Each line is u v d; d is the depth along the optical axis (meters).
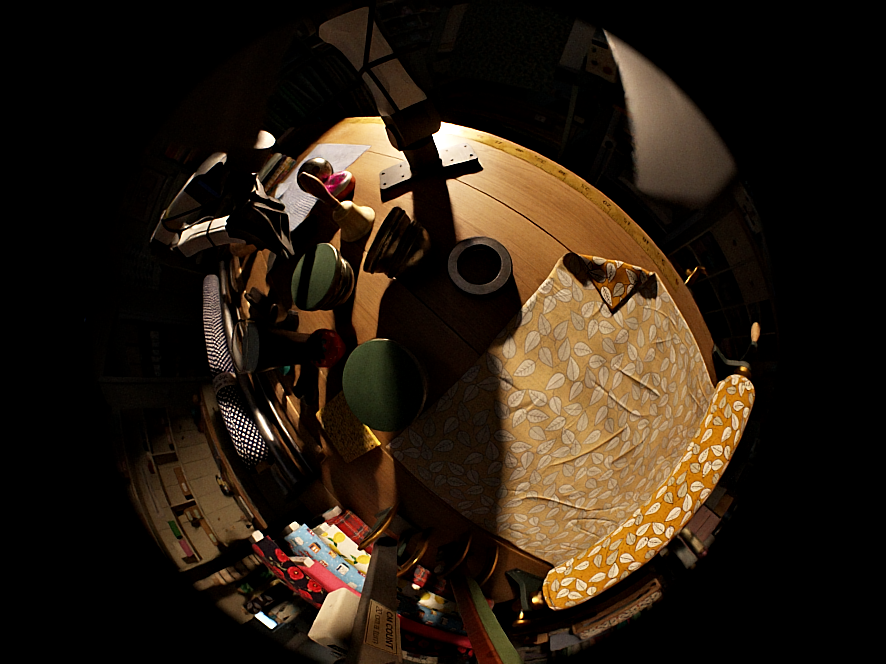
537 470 0.222
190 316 1.231
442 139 0.303
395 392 0.187
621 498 0.165
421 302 0.285
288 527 0.181
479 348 0.260
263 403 0.383
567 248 0.235
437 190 0.293
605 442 0.197
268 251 0.423
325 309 0.260
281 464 0.287
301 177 0.178
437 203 0.291
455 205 0.283
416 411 0.180
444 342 0.272
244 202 0.147
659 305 0.182
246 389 0.340
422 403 0.180
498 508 0.229
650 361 0.185
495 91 0.927
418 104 0.154
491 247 0.245
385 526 0.199
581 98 0.316
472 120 1.245
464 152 0.275
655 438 0.163
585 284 0.225
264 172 0.402
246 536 0.432
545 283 0.241
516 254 0.254
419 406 0.180
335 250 0.224
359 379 0.198
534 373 0.238
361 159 0.358
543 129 0.818
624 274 0.202
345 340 0.314
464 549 0.191
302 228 0.366
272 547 0.109
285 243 0.244
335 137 0.423
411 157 0.257
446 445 0.260
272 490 0.765
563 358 0.229
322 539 0.200
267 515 0.579
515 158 0.260
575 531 0.181
